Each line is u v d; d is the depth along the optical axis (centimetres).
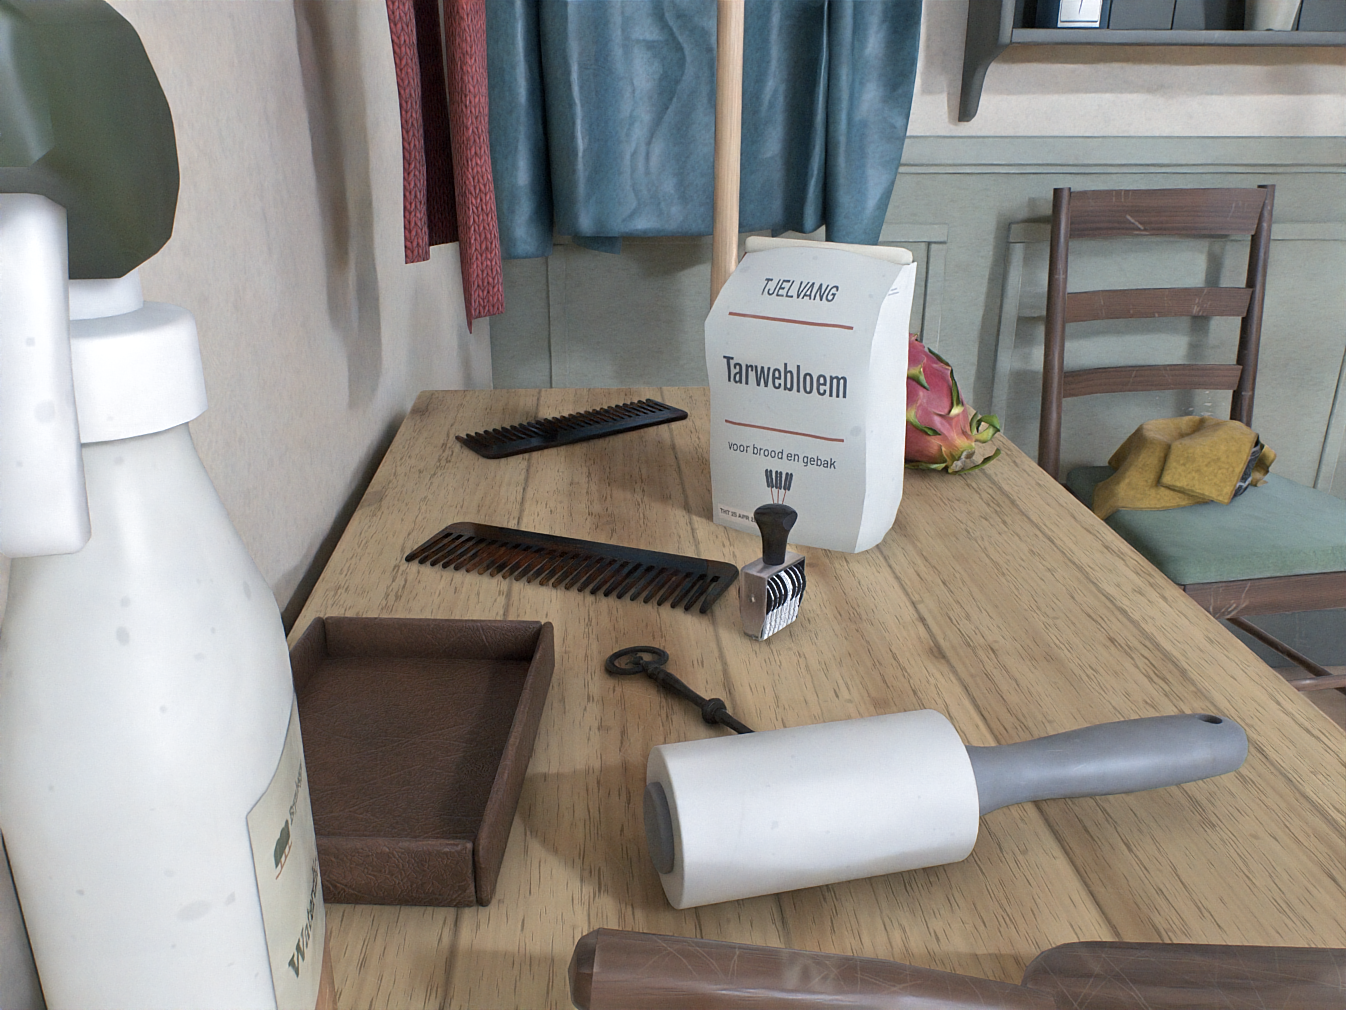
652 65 125.2
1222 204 174.3
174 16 46.7
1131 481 161.1
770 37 127.9
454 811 40.2
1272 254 185.1
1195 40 157.7
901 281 60.5
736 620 55.7
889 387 61.6
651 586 59.4
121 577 18.9
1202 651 52.9
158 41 44.9
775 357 61.5
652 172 129.1
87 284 18.4
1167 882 37.7
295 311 64.7
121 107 17.8
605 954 27.7
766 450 63.6
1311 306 188.8
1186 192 173.1
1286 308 188.7
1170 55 172.6
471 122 65.7
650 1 122.9
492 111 124.7
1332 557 146.0
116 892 19.1
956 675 50.7
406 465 77.5
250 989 21.0
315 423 68.8
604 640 53.7
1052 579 60.4
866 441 60.8
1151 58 172.5
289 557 62.4
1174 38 157.4
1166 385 180.7
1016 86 172.7
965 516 69.0
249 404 55.7
